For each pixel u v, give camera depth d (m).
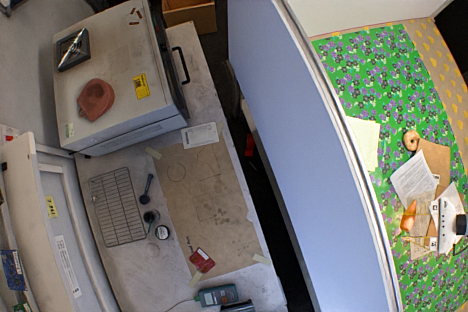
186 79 0.920
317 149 0.419
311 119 0.399
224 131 0.896
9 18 0.586
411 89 0.945
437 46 0.979
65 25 1.030
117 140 0.773
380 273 0.308
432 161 0.902
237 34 0.659
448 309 0.820
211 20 1.620
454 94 0.948
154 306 0.820
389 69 0.954
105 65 0.665
